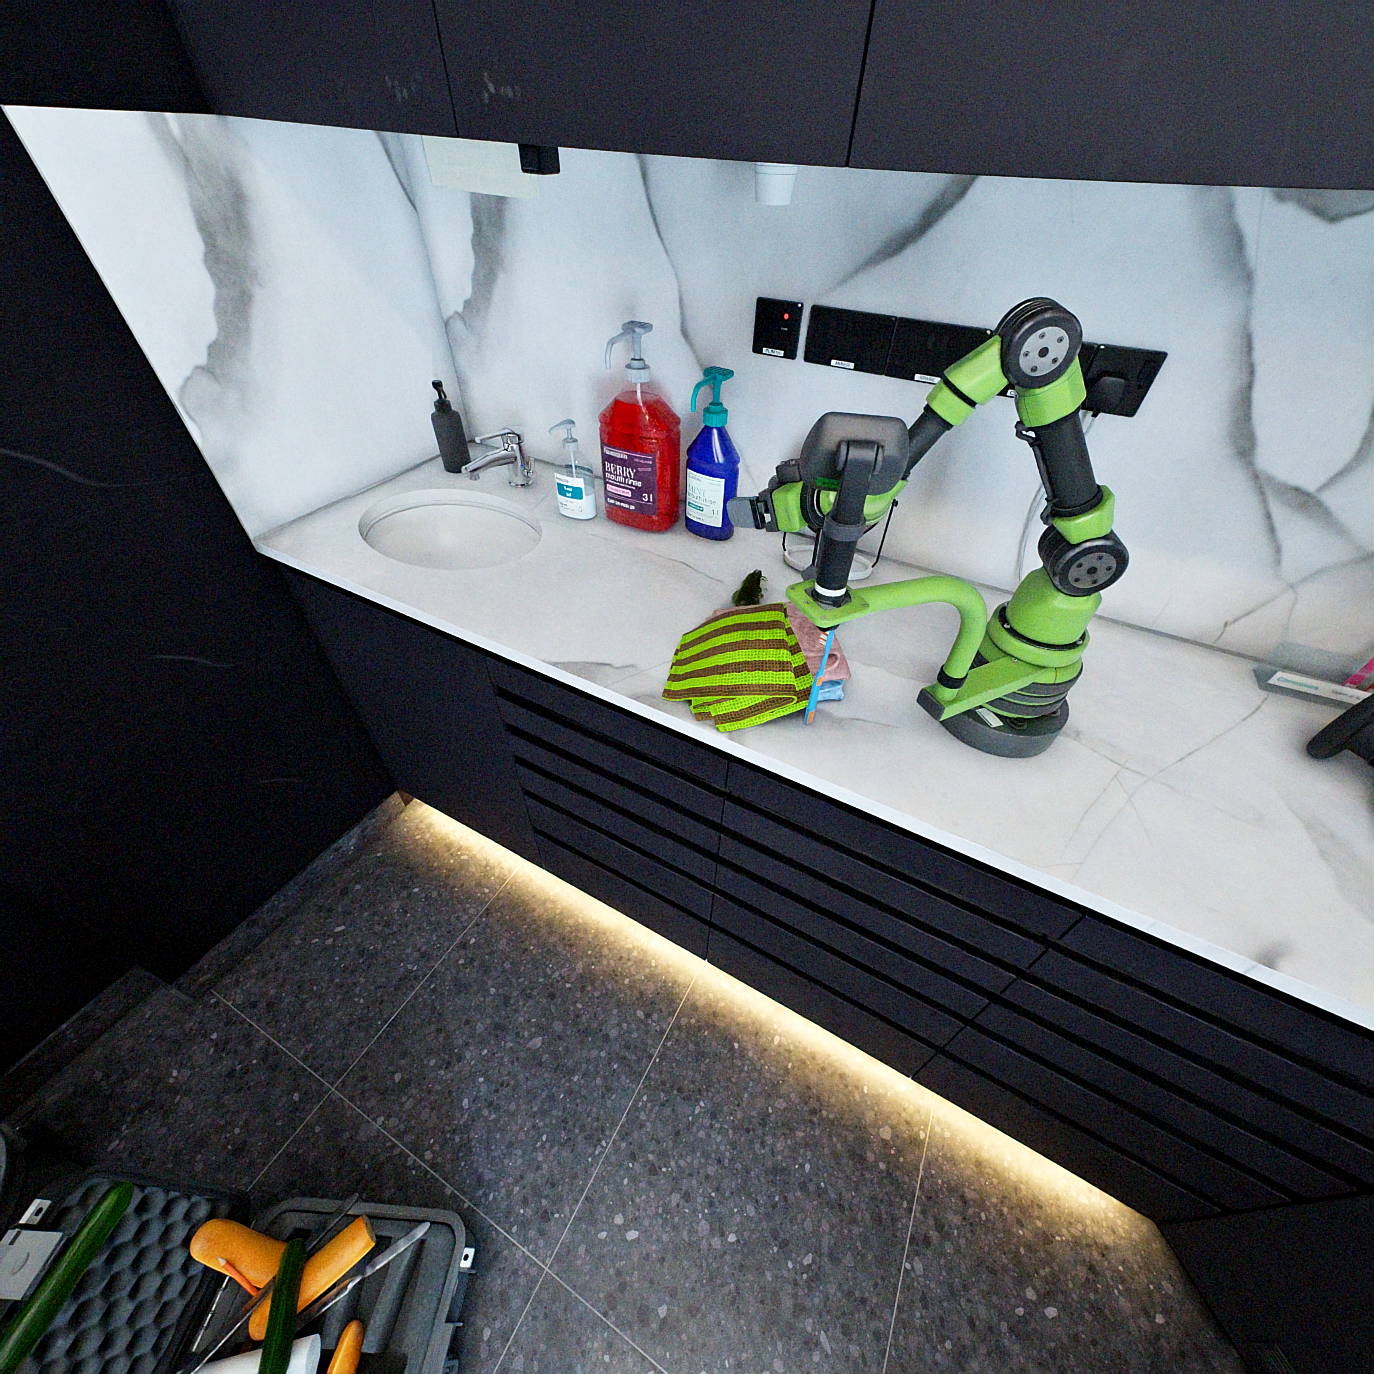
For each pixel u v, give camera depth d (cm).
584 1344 108.4
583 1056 139.9
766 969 131.5
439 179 109.3
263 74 86.5
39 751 103.5
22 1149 110.3
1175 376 85.2
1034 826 76.4
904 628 105.6
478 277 128.5
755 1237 118.8
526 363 135.8
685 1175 125.1
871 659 99.2
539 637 100.9
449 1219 108.2
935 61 54.2
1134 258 80.2
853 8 54.7
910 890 89.5
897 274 93.1
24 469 90.3
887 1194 124.1
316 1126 129.6
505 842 163.6
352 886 168.6
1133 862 73.1
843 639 102.9
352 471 133.0
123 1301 89.6
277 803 147.2
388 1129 129.4
